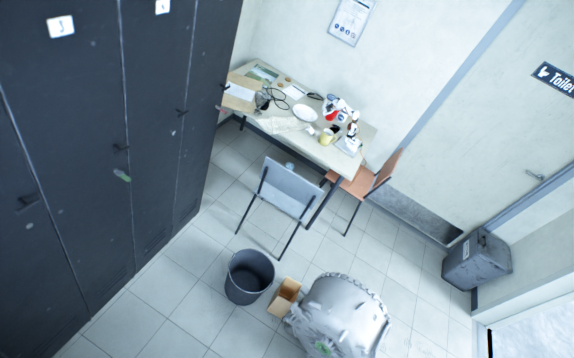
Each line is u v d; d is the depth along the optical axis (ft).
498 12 5.879
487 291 8.311
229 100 6.865
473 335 7.959
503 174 7.731
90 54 2.428
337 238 8.550
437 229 9.535
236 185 8.565
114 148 3.313
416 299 8.103
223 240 7.326
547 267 6.966
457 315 8.207
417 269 8.797
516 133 7.084
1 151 2.226
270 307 6.431
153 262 6.435
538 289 6.911
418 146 8.300
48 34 2.067
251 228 7.814
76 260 3.843
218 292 6.494
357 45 7.337
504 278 8.005
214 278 6.655
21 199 2.576
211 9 3.462
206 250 7.015
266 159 5.815
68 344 5.090
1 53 1.888
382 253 8.746
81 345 5.138
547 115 6.629
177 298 6.134
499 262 7.709
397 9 6.566
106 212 3.850
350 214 9.331
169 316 5.875
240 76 7.651
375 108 8.026
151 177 4.375
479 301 8.373
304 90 8.306
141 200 4.484
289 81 8.335
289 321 5.880
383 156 8.715
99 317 5.484
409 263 8.844
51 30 2.069
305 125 7.113
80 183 3.142
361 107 8.179
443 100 7.266
